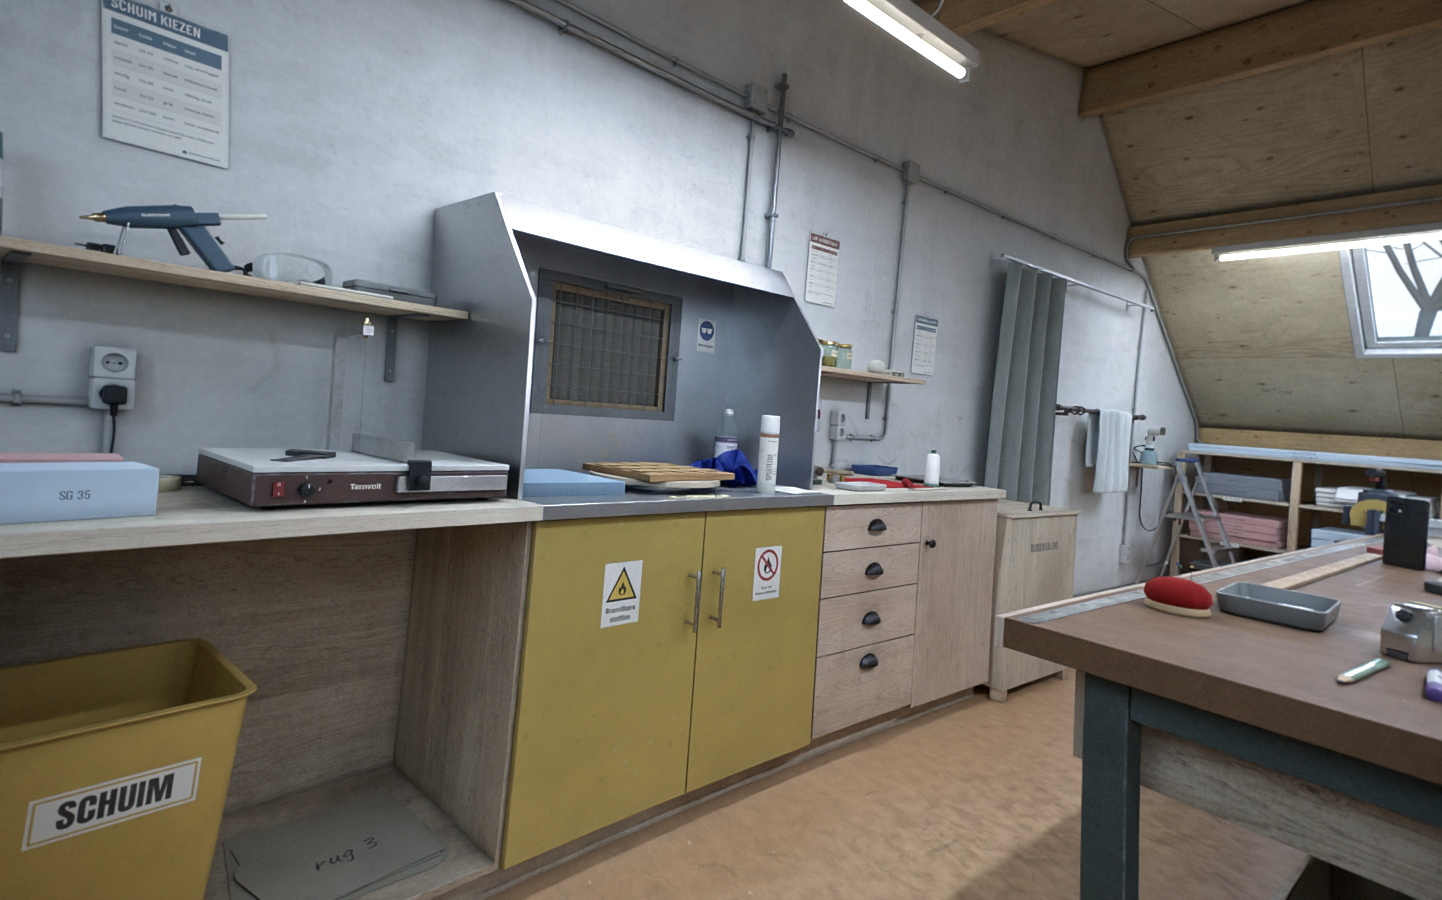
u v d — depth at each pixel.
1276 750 0.923
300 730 2.084
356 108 2.090
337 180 2.066
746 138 3.060
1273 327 5.859
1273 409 6.460
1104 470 5.309
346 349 2.098
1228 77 4.484
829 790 2.460
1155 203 5.498
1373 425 6.161
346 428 2.110
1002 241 4.505
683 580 2.132
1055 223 4.926
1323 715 0.839
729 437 2.753
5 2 1.676
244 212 1.936
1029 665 3.530
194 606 1.910
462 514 1.646
